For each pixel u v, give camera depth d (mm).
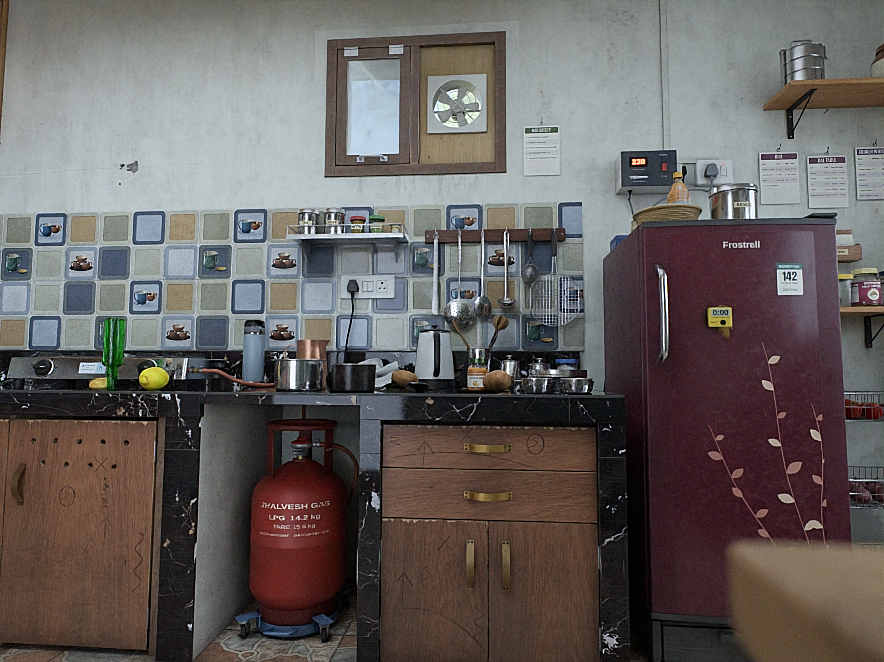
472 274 2251
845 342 2112
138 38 2470
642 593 1622
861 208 2144
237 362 2294
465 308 2204
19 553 1654
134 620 1608
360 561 1543
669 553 1536
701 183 2161
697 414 1552
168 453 1615
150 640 1607
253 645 1667
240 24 2432
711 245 1582
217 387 1986
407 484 1568
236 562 1856
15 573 1650
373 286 2274
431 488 1562
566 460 1535
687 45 2251
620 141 2246
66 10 2512
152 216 2394
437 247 2229
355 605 1953
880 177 2141
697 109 2228
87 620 1620
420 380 2052
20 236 2441
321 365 1740
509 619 1516
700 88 2234
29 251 2431
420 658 1529
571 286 2213
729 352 1554
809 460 1519
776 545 122
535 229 2225
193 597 1580
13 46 2522
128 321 2367
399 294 2272
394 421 1605
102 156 2442
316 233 2230
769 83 2211
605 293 2119
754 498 1519
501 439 1555
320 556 1719
